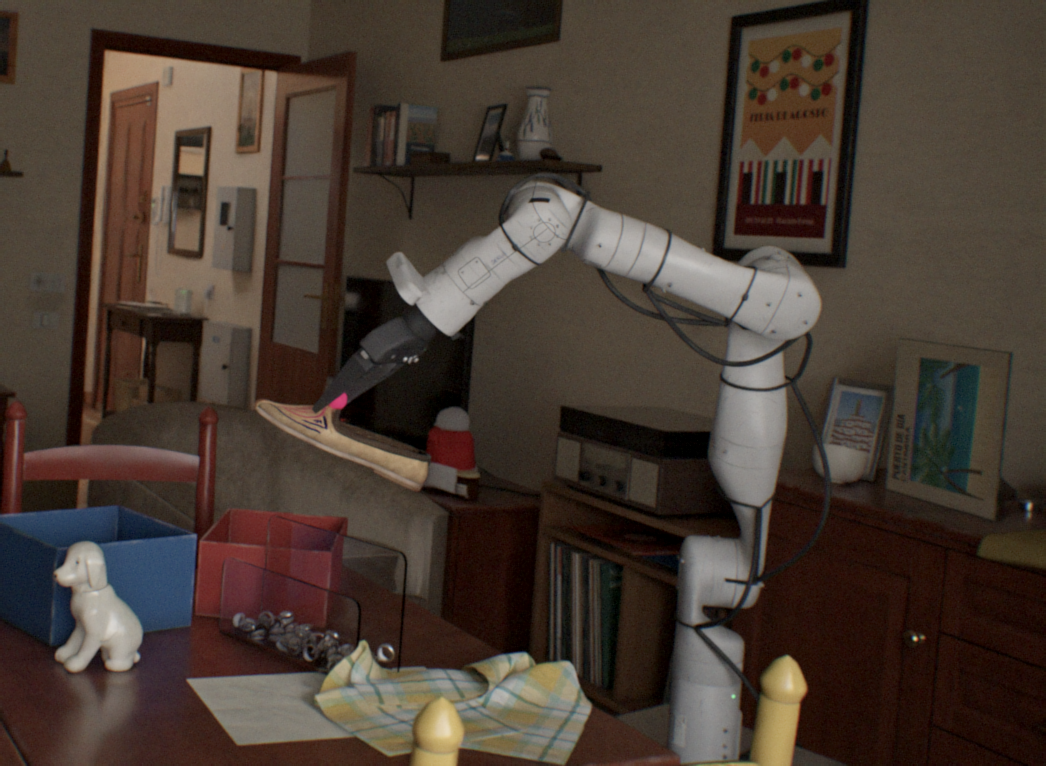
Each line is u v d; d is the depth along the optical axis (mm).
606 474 3537
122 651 1611
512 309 4784
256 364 6933
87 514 1930
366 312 5189
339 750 1414
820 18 3500
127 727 1437
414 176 5451
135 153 9016
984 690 2446
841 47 3431
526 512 4209
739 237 3738
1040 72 2929
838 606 2762
